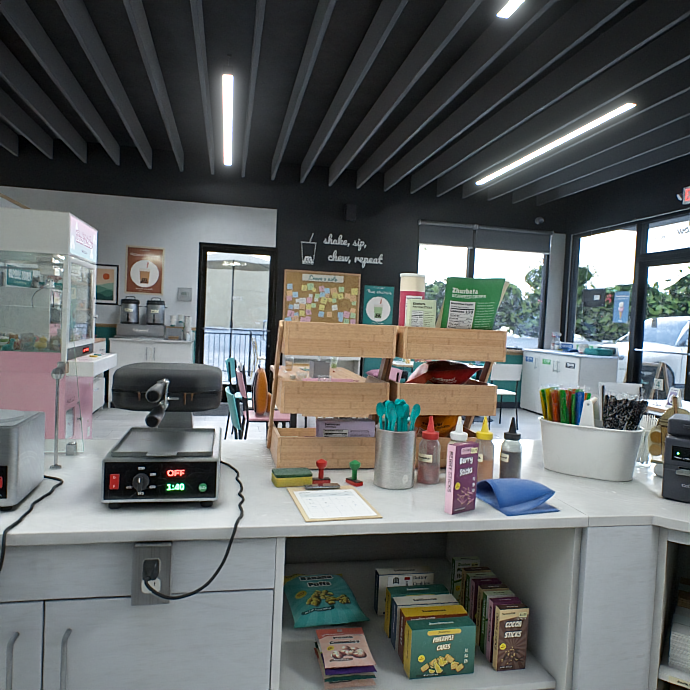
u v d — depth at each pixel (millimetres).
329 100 5768
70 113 6525
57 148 7554
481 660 1461
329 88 5466
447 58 4732
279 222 8198
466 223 8780
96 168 7664
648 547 1362
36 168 7515
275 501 1326
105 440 1854
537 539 1499
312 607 1579
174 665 1167
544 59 4171
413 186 8422
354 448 1636
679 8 3461
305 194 8253
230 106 5281
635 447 1638
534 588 1504
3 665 1100
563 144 6099
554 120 5529
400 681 1361
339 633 1452
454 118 5840
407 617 1425
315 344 1515
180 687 1172
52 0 4120
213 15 4223
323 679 1340
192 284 7997
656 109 5347
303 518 1223
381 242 8521
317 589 1674
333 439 1621
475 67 4355
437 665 1383
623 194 7825
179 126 6804
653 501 1467
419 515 1277
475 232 8840
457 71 4708
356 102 5787
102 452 1699
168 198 7872
